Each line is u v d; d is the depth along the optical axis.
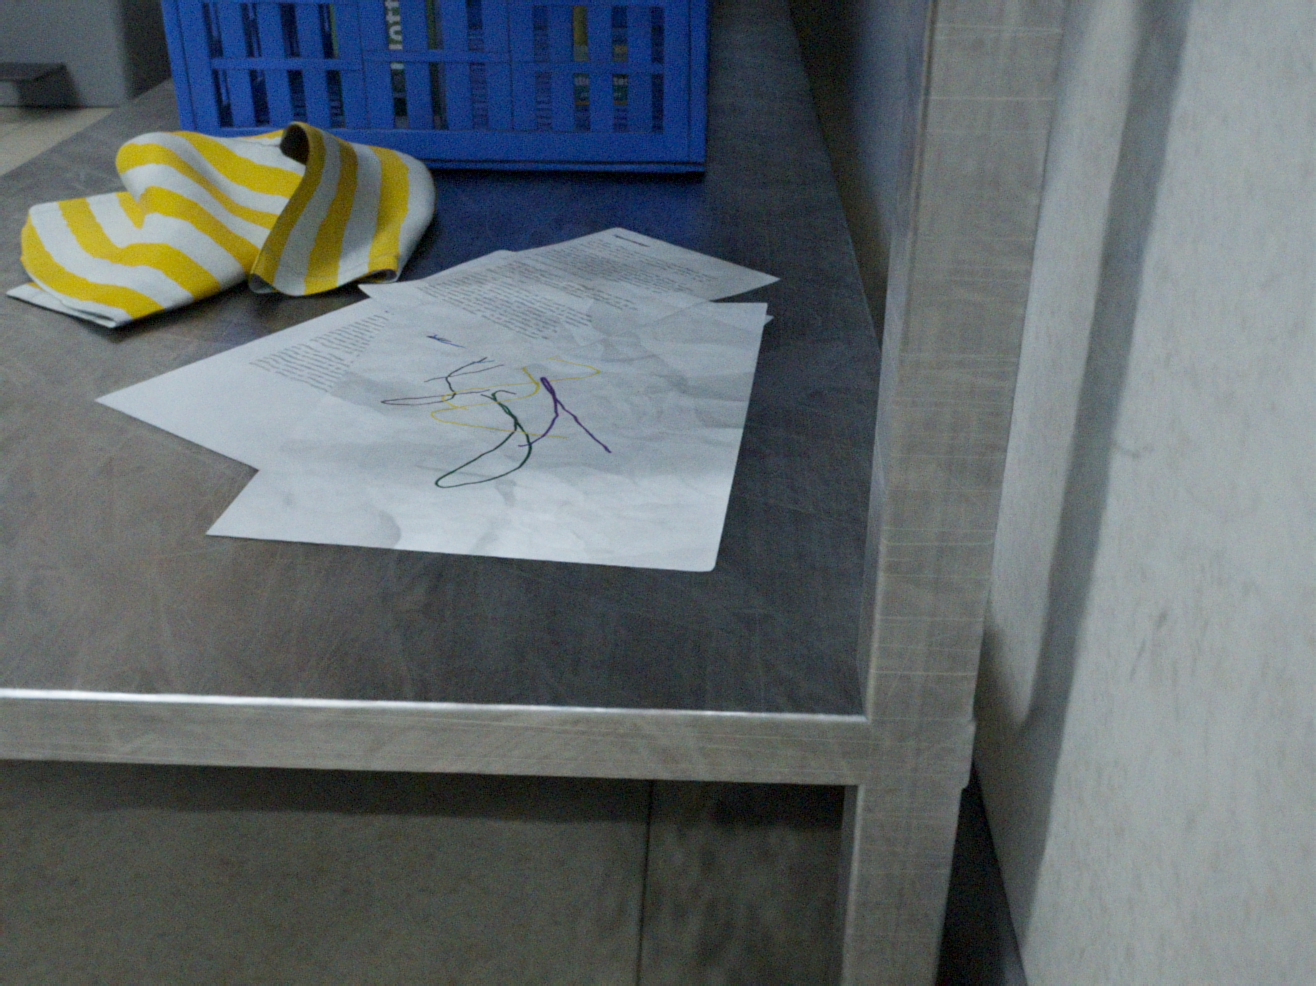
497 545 0.563
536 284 0.836
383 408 0.680
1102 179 0.444
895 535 0.430
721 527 0.576
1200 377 0.351
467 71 1.028
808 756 0.471
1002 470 0.418
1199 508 0.349
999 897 0.556
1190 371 0.358
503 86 1.032
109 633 0.507
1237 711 0.321
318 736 0.477
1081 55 0.473
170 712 0.475
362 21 1.015
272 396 0.694
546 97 1.253
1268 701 0.304
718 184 1.042
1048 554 0.503
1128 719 0.404
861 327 0.781
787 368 0.728
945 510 0.425
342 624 0.513
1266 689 0.305
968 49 0.361
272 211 0.880
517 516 0.584
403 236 0.878
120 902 0.662
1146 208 0.398
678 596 0.530
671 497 0.600
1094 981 0.432
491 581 0.539
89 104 2.153
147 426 0.664
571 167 1.057
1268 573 0.306
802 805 0.724
